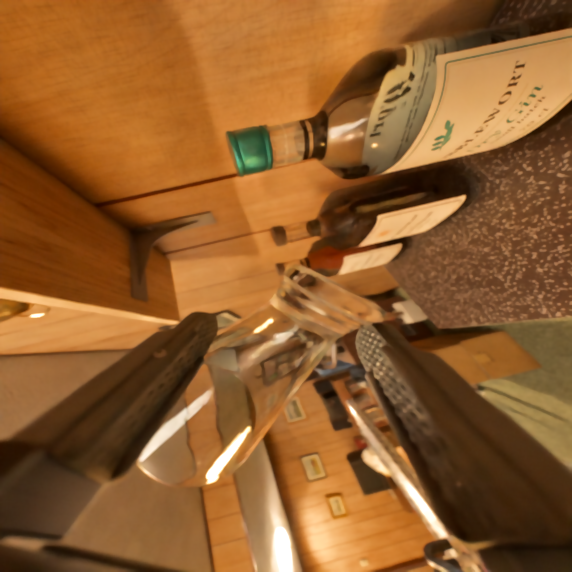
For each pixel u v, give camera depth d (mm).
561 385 860
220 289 637
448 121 117
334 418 3175
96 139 176
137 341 1176
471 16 156
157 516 1087
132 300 230
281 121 197
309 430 3498
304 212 350
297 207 332
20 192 155
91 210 227
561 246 168
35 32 118
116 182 217
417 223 225
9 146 162
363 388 3354
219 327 1356
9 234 135
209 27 131
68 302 157
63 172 195
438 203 200
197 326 81
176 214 283
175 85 154
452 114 114
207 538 1354
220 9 125
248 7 127
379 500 3001
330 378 3704
